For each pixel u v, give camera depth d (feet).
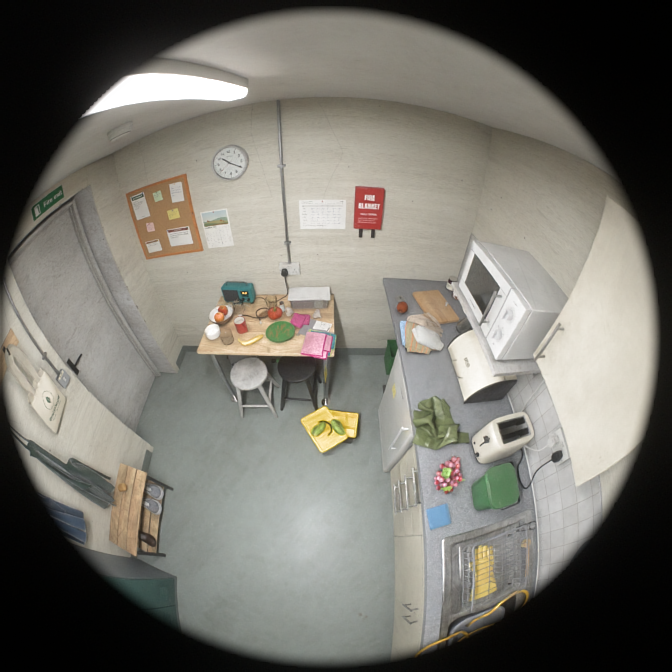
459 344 4.400
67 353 3.721
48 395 2.265
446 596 1.790
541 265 3.019
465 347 4.258
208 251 5.737
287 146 4.032
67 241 3.328
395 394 5.118
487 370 3.740
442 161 4.086
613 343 1.103
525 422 2.950
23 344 1.878
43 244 2.508
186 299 6.827
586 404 1.390
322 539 4.733
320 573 4.098
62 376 2.895
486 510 2.650
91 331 4.639
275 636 2.598
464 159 3.959
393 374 5.356
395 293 5.906
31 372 1.918
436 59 0.705
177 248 5.556
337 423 6.120
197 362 8.246
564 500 1.869
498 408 3.812
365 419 6.962
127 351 6.229
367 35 0.538
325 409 6.624
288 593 3.661
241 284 6.232
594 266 1.279
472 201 4.652
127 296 5.414
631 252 0.750
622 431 0.833
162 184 4.263
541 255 2.980
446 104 2.348
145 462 5.449
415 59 0.804
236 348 5.488
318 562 4.307
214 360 5.937
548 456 2.564
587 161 1.295
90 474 2.922
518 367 2.733
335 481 5.777
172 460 5.837
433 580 2.037
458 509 2.747
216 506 5.127
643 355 0.708
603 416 1.130
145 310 6.094
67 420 2.929
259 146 3.990
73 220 3.297
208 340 5.644
